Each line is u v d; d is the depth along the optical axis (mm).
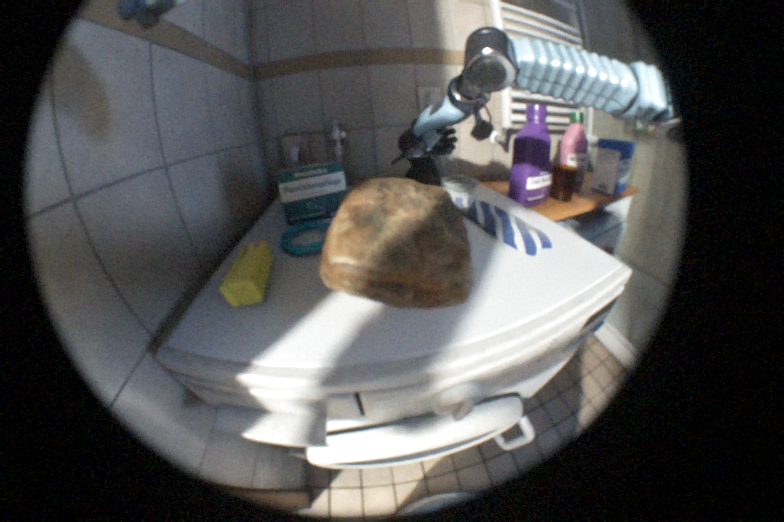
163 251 222
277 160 652
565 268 180
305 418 141
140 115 192
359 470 339
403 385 129
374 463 254
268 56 549
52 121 73
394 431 167
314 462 180
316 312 194
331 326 176
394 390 131
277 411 145
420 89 596
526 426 168
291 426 131
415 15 526
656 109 88
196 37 289
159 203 228
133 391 98
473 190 483
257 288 200
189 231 285
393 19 530
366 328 171
